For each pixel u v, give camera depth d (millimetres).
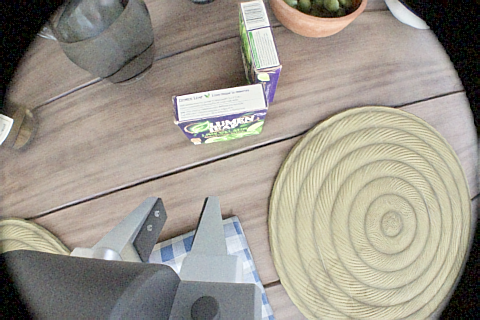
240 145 262
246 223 250
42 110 275
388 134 253
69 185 261
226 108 192
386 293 231
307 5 248
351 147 252
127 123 268
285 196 247
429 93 265
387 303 229
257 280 238
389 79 268
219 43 279
